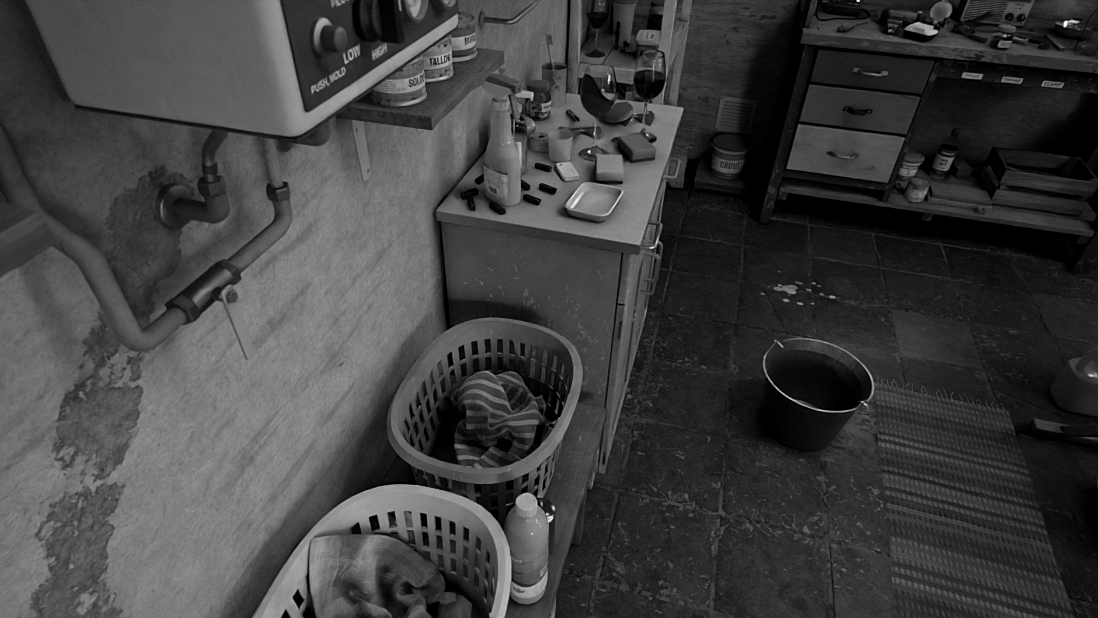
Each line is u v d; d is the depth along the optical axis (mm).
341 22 547
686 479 1943
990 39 2528
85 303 637
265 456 982
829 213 3210
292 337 992
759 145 3455
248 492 957
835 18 2699
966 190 2920
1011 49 2431
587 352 1557
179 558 839
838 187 2995
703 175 3391
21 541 619
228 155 788
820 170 2866
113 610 747
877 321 2553
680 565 1725
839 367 2072
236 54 495
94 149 616
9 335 571
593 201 1444
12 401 585
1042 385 2293
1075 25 2619
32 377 599
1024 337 2499
